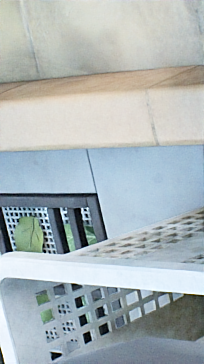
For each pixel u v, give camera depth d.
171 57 0.922
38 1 0.995
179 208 0.909
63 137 0.903
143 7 0.922
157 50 0.929
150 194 0.924
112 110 0.859
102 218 0.975
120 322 1.002
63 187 0.987
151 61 0.937
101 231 0.976
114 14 0.944
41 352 0.781
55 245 1.021
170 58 0.923
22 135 0.933
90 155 0.952
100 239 0.981
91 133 0.882
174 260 0.718
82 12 0.967
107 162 0.942
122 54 0.954
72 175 0.975
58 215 1.013
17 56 1.037
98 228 0.978
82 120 0.883
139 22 0.930
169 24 0.911
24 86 0.997
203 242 0.759
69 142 0.901
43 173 0.997
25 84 1.009
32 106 0.914
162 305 0.876
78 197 0.981
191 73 0.861
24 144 0.935
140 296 0.854
